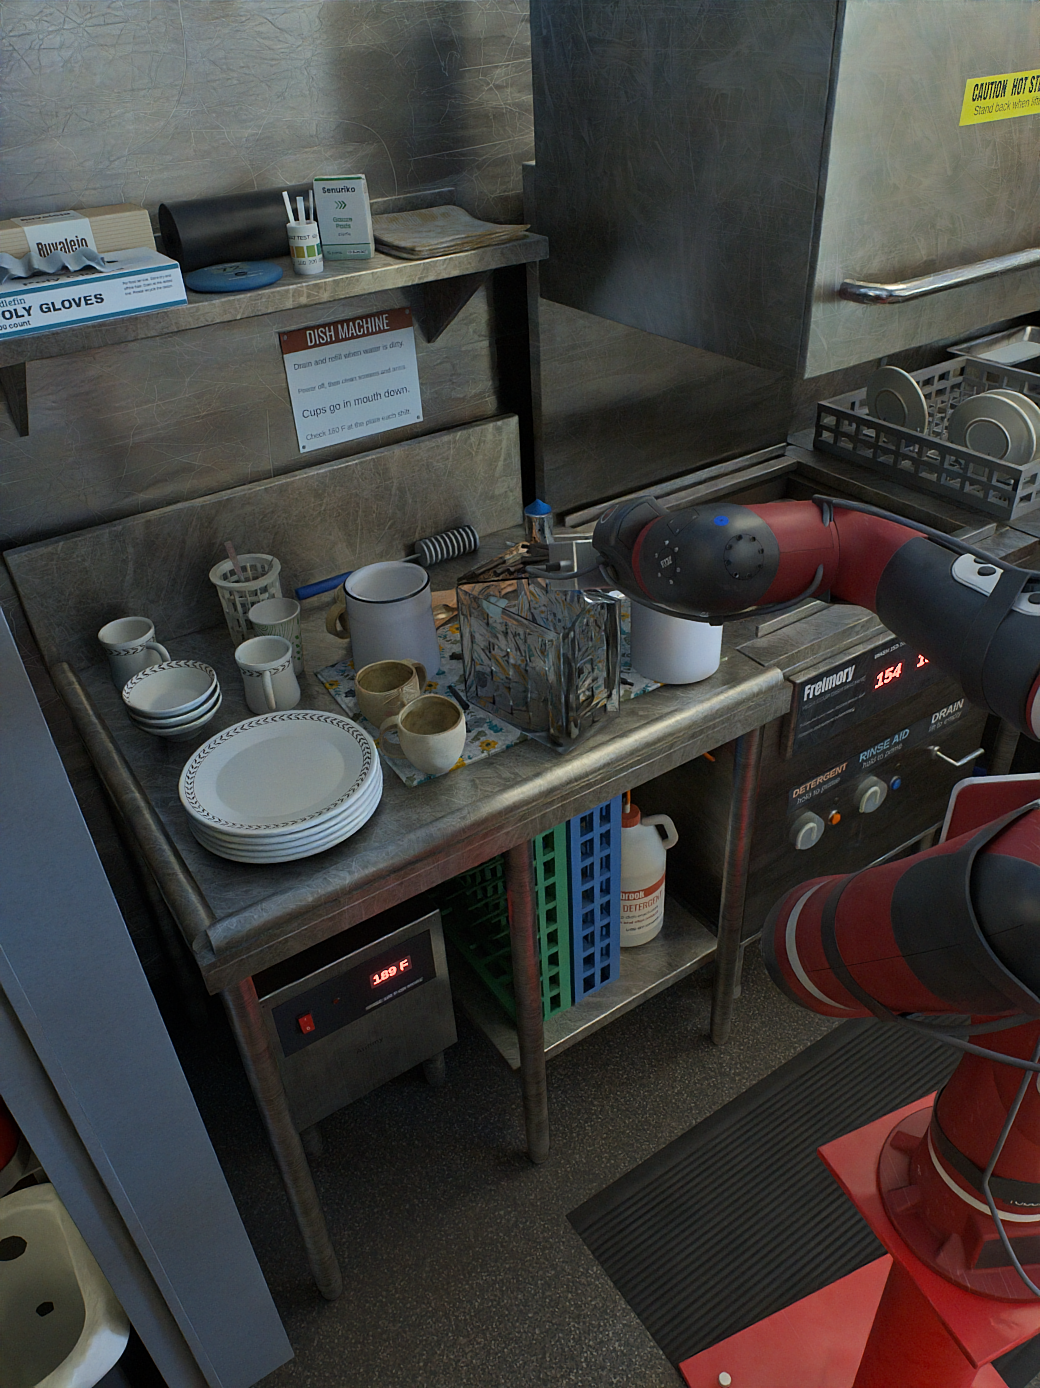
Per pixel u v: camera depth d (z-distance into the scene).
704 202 1.364
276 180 1.529
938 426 2.307
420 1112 1.932
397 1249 1.723
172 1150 1.224
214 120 1.447
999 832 0.569
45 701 1.705
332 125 1.537
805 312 1.288
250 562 1.672
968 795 0.770
